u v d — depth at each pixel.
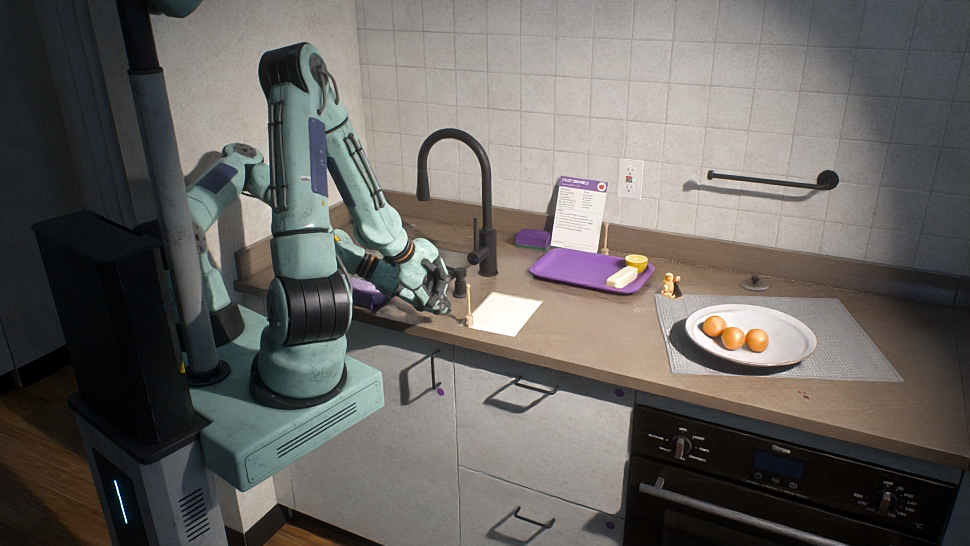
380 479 2.142
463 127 2.323
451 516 2.059
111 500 1.362
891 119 1.770
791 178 1.925
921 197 1.802
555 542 1.910
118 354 1.138
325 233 1.233
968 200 1.758
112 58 1.783
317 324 1.206
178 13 1.104
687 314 1.831
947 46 1.665
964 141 1.718
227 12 1.895
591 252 2.154
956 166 1.744
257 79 2.028
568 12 2.033
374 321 1.880
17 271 3.182
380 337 1.926
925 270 1.851
